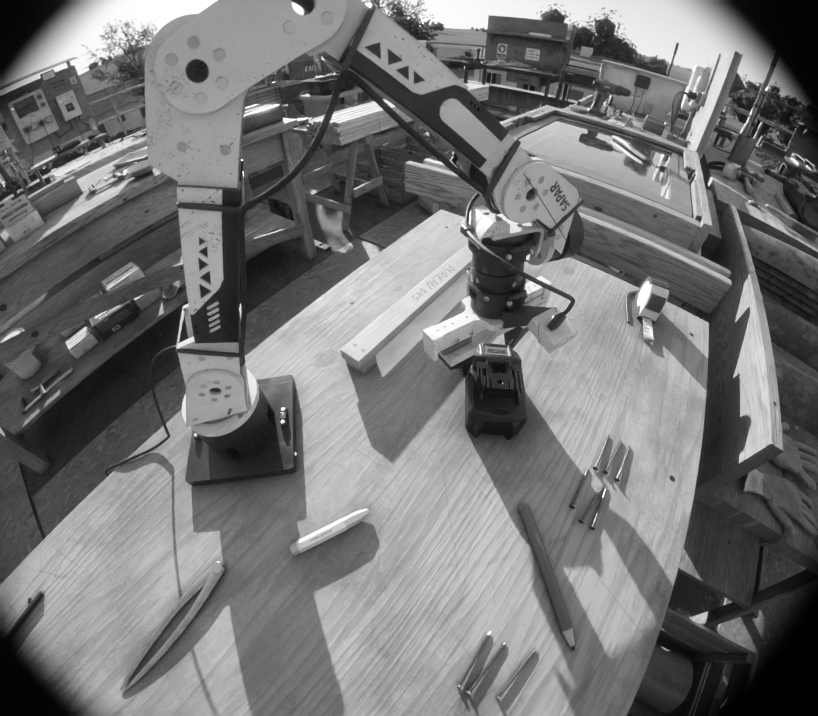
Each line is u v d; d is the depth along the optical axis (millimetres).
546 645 265
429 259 661
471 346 387
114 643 250
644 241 655
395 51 151
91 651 239
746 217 942
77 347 1313
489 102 4487
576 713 220
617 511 346
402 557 329
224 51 127
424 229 737
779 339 670
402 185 2485
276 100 2894
